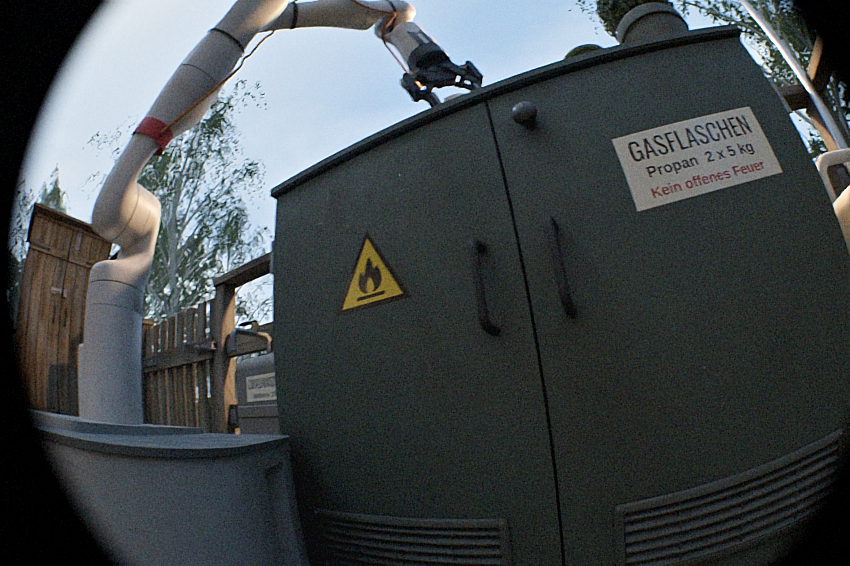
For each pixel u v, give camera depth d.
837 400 0.252
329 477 0.513
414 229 0.541
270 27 0.578
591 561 0.342
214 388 1.384
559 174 0.468
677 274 0.382
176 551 0.173
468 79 0.652
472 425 0.445
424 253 0.526
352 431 0.513
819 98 0.581
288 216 0.670
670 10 0.484
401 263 0.538
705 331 0.355
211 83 0.461
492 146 0.518
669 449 0.343
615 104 0.453
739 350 0.332
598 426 0.384
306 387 0.565
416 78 0.656
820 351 0.279
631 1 0.524
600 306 0.414
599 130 0.456
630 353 0.388
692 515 0.305
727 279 0.354
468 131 0.541
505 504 0.404
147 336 1.807
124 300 0.369
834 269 0.285
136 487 0.172
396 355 0.509
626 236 0.416
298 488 0.533
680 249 0.385
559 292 0.403
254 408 0.836
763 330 0.322
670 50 0.430
